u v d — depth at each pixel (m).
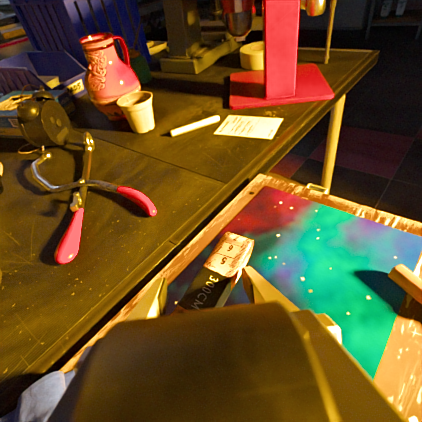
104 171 0.688
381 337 0.327
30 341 0.395
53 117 0.759
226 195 0.563
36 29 1.203
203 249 0.459
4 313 0.434
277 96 0.820
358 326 0.339
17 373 0.366
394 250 0.408
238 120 0.781
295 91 0.839
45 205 0.621
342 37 3.761
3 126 0.880
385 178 1.698
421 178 1.657
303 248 0.432
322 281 0.388
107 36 0.761
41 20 1.127
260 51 1.024
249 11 0.759
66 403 0.063
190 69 1.097
